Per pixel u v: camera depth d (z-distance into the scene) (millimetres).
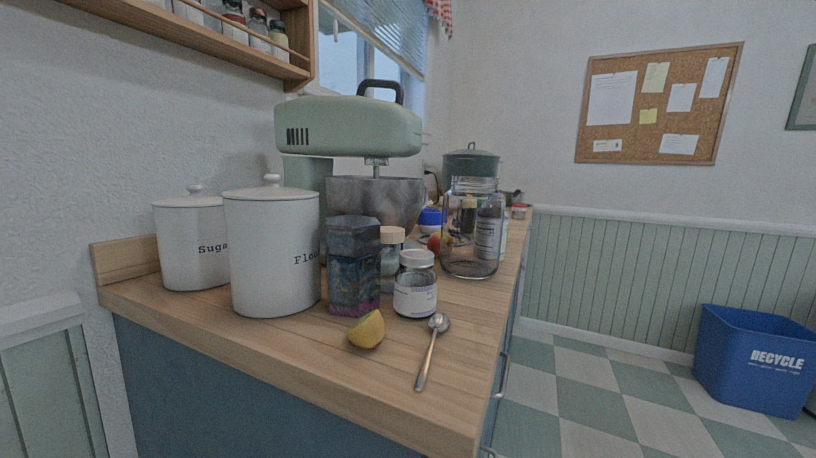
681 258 1663
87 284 464
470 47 1930
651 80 1577
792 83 1380
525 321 2077
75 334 459
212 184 624
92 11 425
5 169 381
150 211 529
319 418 317
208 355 365
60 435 457
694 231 1619
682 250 1655
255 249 365
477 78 1945
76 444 475
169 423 471
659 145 1611
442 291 497
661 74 1556
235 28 570
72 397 464
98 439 500
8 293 395
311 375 292
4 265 389
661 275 1716
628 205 1723
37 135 402
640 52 1572
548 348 1848
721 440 1245
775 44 1381
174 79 539
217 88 611
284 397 336
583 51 1686
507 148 1942
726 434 1276
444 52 1823
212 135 612
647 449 1191
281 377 313
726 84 1464
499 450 1162
